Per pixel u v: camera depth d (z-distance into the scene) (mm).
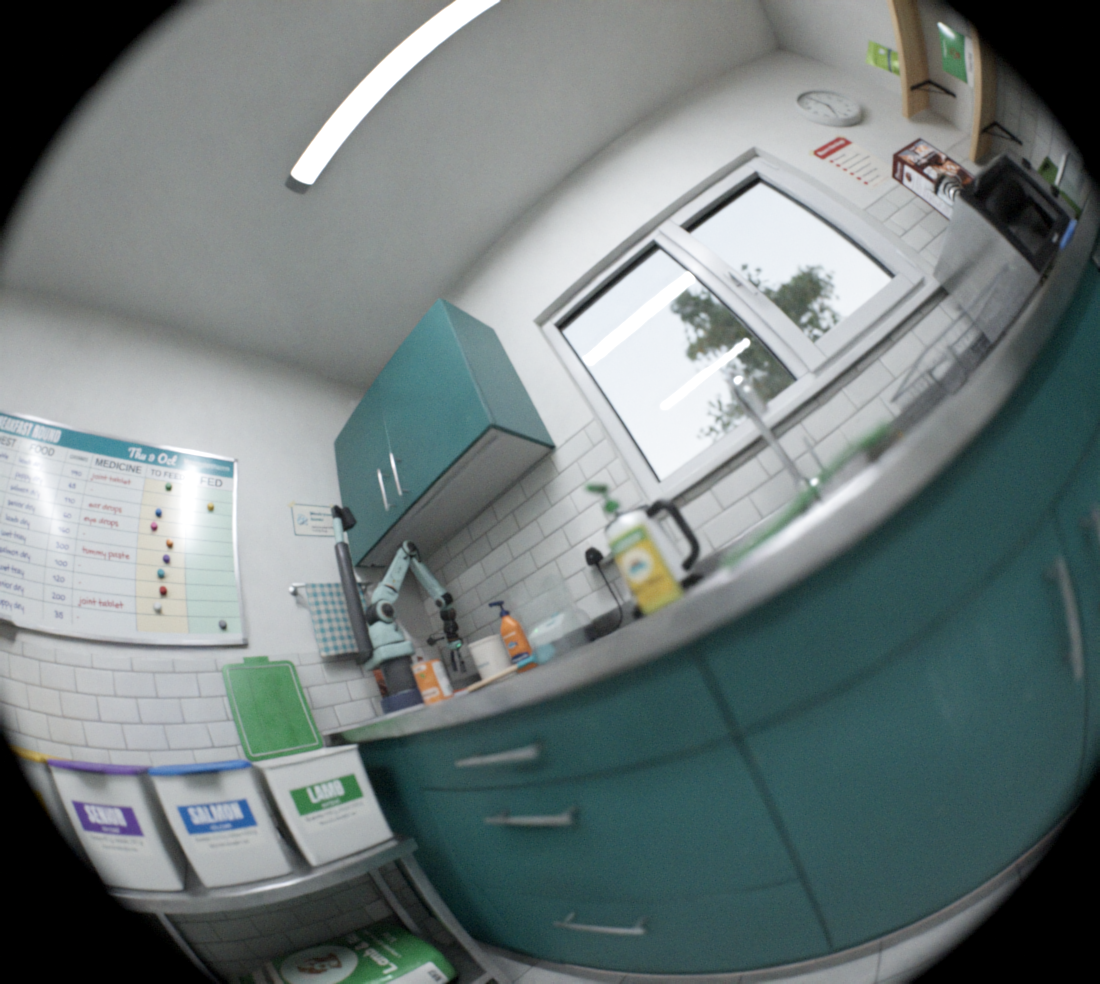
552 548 1203
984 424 224
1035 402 172
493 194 1401
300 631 1024
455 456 1056
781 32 672
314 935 283
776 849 260
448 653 1414
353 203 1140
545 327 1424
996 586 195
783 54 806
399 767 668
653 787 375
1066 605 101
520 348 1419
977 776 131
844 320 797
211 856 197
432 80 810
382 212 1245
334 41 472
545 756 470
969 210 289
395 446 1255
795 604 335
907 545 273
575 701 460
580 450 1196
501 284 1555
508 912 441
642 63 947
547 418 1294
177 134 386
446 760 583
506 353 1441
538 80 951
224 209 807
